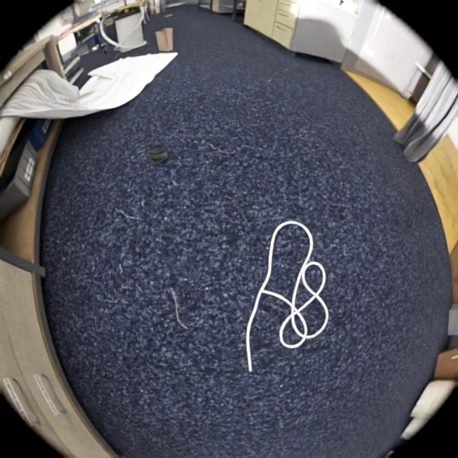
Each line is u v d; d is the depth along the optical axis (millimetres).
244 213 772
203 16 1950
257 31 1463
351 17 544
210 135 880
